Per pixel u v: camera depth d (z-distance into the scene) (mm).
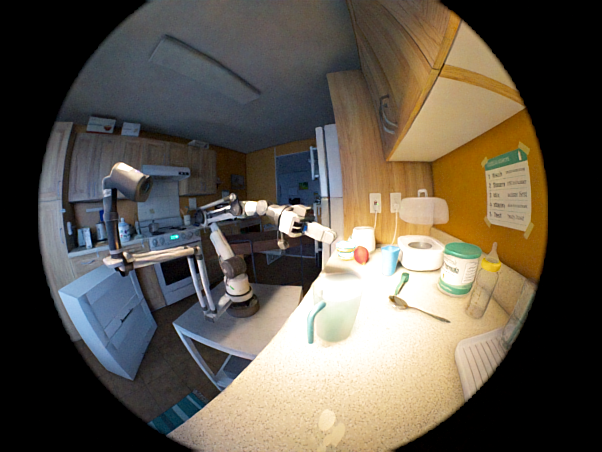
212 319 404
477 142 221
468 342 80
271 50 772
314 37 637
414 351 147
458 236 406
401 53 167
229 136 2491
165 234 1399
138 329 604
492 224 193
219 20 368
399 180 772
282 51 794
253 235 2124
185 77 821
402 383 94
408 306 276
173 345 758
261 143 3089
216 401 89
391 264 460
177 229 1716
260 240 1829
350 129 860
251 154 3597
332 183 972
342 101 850
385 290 389
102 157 716
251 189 3672
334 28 524
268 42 678
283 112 1898
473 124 172
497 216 169
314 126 2398
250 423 63
